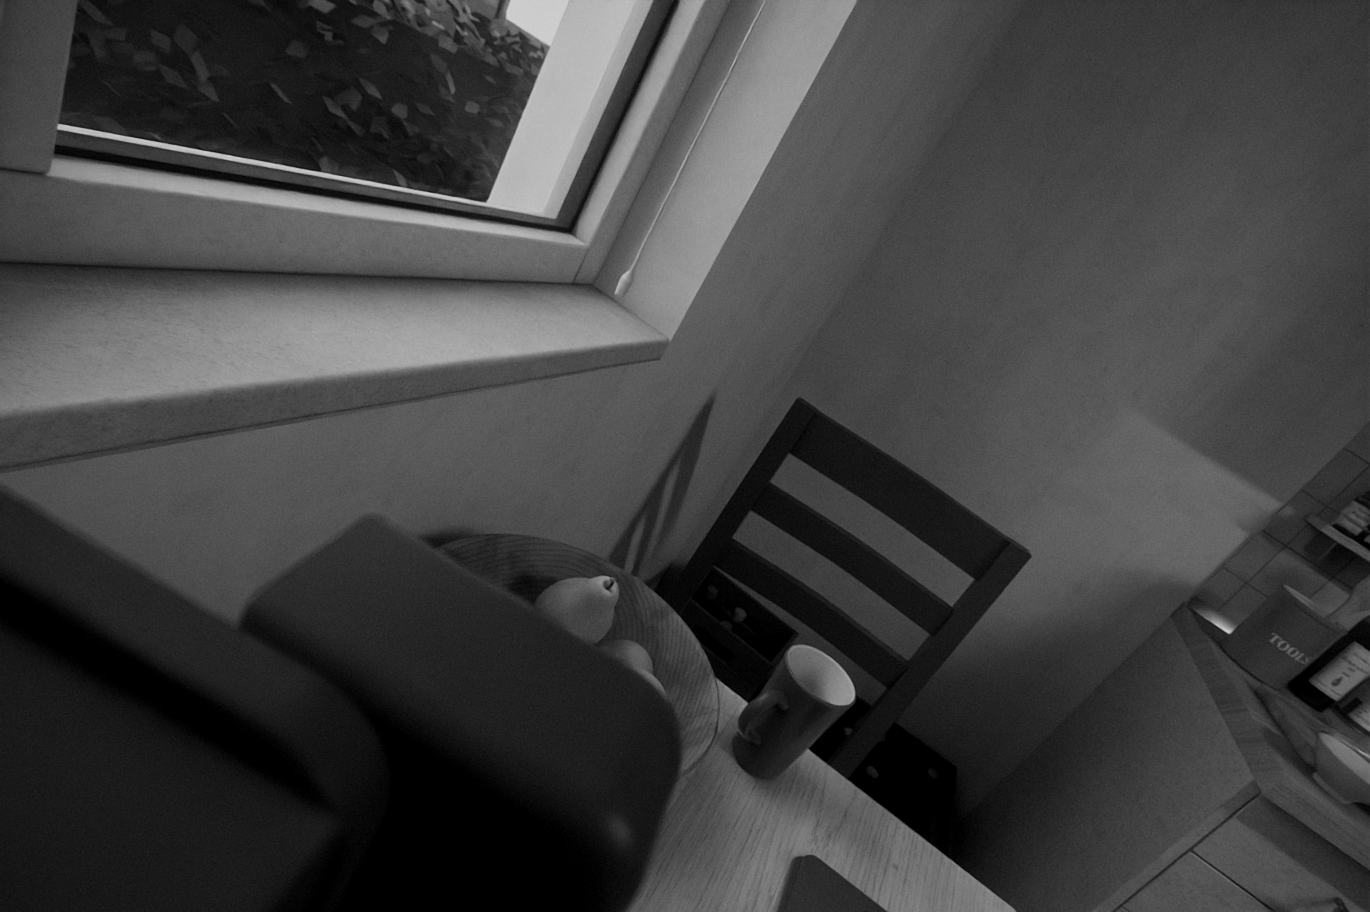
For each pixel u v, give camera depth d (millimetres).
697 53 790
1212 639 1389
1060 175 1437
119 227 412
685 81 804
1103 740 1458
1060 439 1546
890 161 1261
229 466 420
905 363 1616
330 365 458
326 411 461
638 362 860
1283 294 1361
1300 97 1288
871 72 910
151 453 371
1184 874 1086
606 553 1281
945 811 1634
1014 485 1598
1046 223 1463
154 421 361
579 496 971
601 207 834
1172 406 1462
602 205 833
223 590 483
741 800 678
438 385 545
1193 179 1367
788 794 716
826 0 755
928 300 1571
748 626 1898
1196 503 1487
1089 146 1410
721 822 645
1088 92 1391
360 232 557
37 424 314
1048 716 1688
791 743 684
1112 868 1170
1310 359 1369
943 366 1591
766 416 1752
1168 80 1345
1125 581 1566
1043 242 1473
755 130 808
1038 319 1508
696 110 824
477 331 617
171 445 378
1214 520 1483
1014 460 1586
